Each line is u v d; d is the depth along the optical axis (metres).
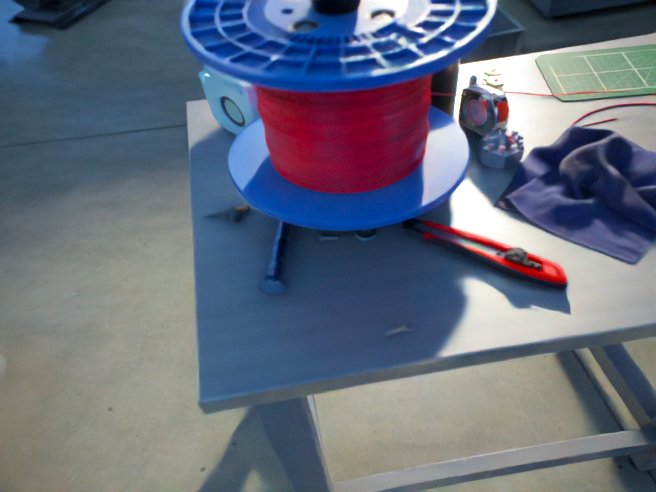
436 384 1.258
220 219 0.636
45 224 1.698
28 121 2.087
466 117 0.720
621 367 1.082
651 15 2.378
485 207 0.627
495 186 0.650
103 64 2.359
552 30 2.355
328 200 0.550
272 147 0.556
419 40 0.442
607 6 2.369
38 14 2.608
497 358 0.513
